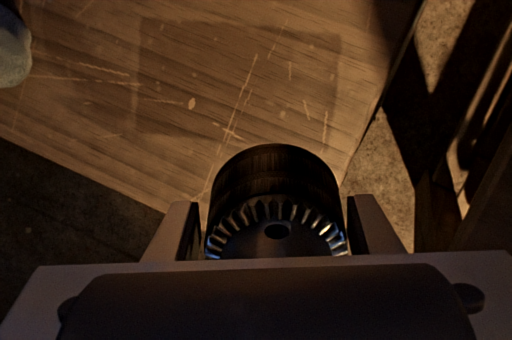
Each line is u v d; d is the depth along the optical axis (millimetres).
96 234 1492
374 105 400
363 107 399
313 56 399
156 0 417
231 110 421
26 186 1512
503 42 1057
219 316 63
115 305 65
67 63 444
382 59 389
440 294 64
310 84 404
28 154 1491
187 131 432
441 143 1245
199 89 423
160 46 424
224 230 167
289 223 164
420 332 60
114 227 1475
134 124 441
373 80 393
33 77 453
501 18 1168
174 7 415
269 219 164
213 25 411
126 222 1464
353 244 161
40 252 1544
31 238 1541
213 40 414
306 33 397
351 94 399
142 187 450
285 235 164
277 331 61
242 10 404
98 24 432
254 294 66
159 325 62
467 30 1188
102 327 62
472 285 94
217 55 415
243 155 187
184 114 430
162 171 444
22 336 91
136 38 427
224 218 169
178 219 164
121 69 435
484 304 91
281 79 408
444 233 857
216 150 430
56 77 448
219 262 107
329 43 395
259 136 420
